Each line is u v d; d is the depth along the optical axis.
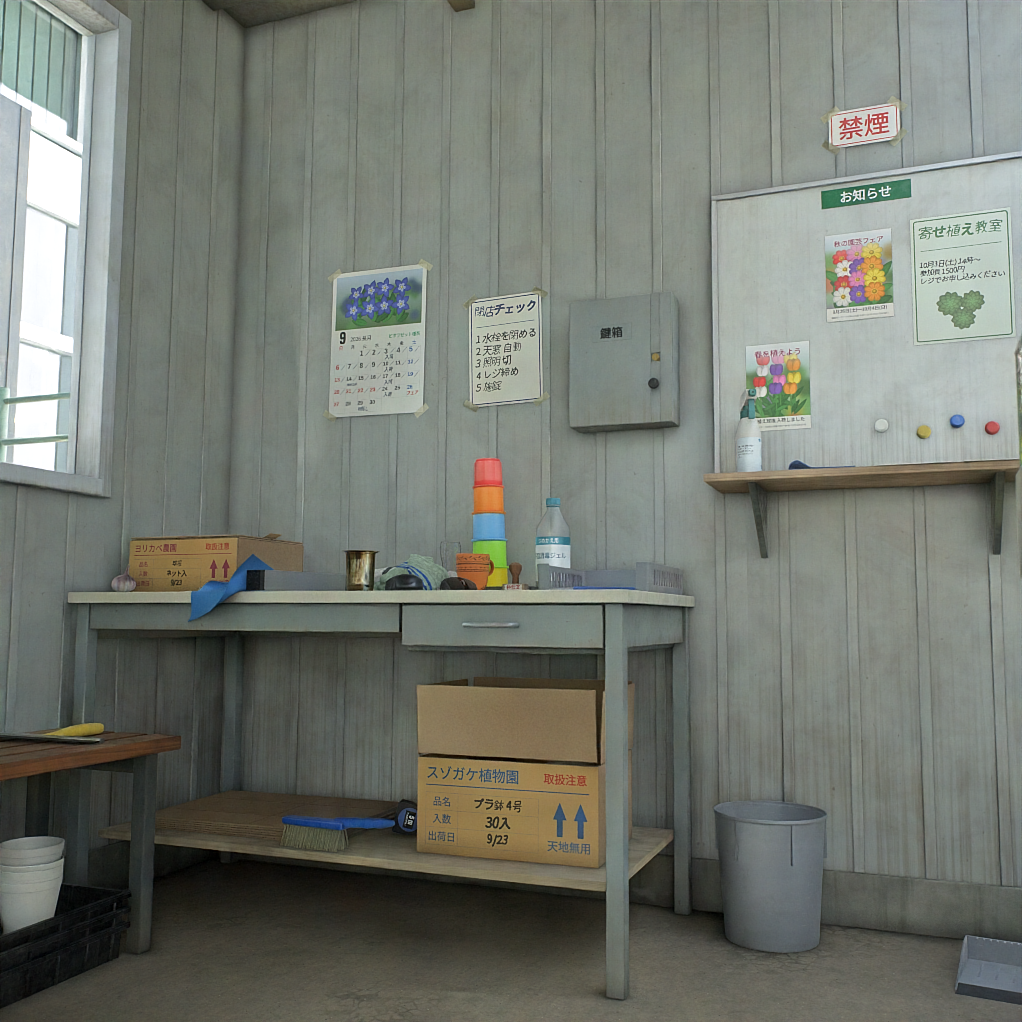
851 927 2.261
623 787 1.857
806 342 2.399
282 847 2.188
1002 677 2.196
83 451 2.515
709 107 2.560
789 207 2.445
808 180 2.452
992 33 2.328
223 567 2.384
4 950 1.770
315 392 2.915
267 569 2.256
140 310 2.666
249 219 3.058
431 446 2.762
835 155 2.431
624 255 2.607
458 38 2.848
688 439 2.502
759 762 2.370
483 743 2.117
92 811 2.460
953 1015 1.761
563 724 2.059
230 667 2.871
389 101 2.913
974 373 2.259
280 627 2.164
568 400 2.628
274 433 2.954
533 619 1.946
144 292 2.682
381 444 2.820
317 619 2.132
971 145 2.322
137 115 2.677
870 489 2.335
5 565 2.245
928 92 2.368
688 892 2.350
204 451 2.885
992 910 2.159
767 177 2.489
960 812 2.206
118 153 2.587
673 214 2.569
